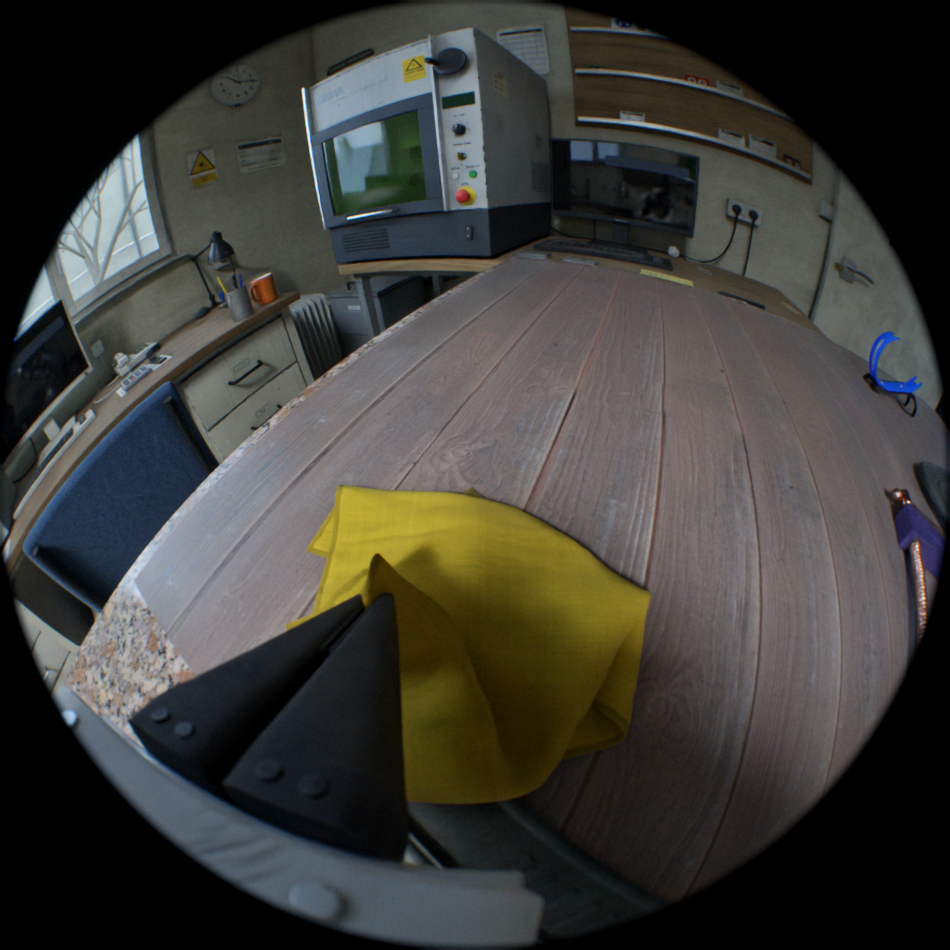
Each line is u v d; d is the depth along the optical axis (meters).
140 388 0.625
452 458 0.250
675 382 0.309
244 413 0.962
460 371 0.338
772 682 0.114
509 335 0.393
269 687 0.057
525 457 0.246
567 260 0.797
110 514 0.354
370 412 0.299
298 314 1.417
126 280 0.749
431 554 0.176
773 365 0.346
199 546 0.204
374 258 0.951
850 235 0.477
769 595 0.150
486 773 0.089
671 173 0.726
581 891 0.057
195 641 0.152
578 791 0.102
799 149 0.416
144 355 0.823
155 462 0.429
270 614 0.170
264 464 0.262
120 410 0.557
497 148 0.634
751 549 0.174
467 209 0.735
